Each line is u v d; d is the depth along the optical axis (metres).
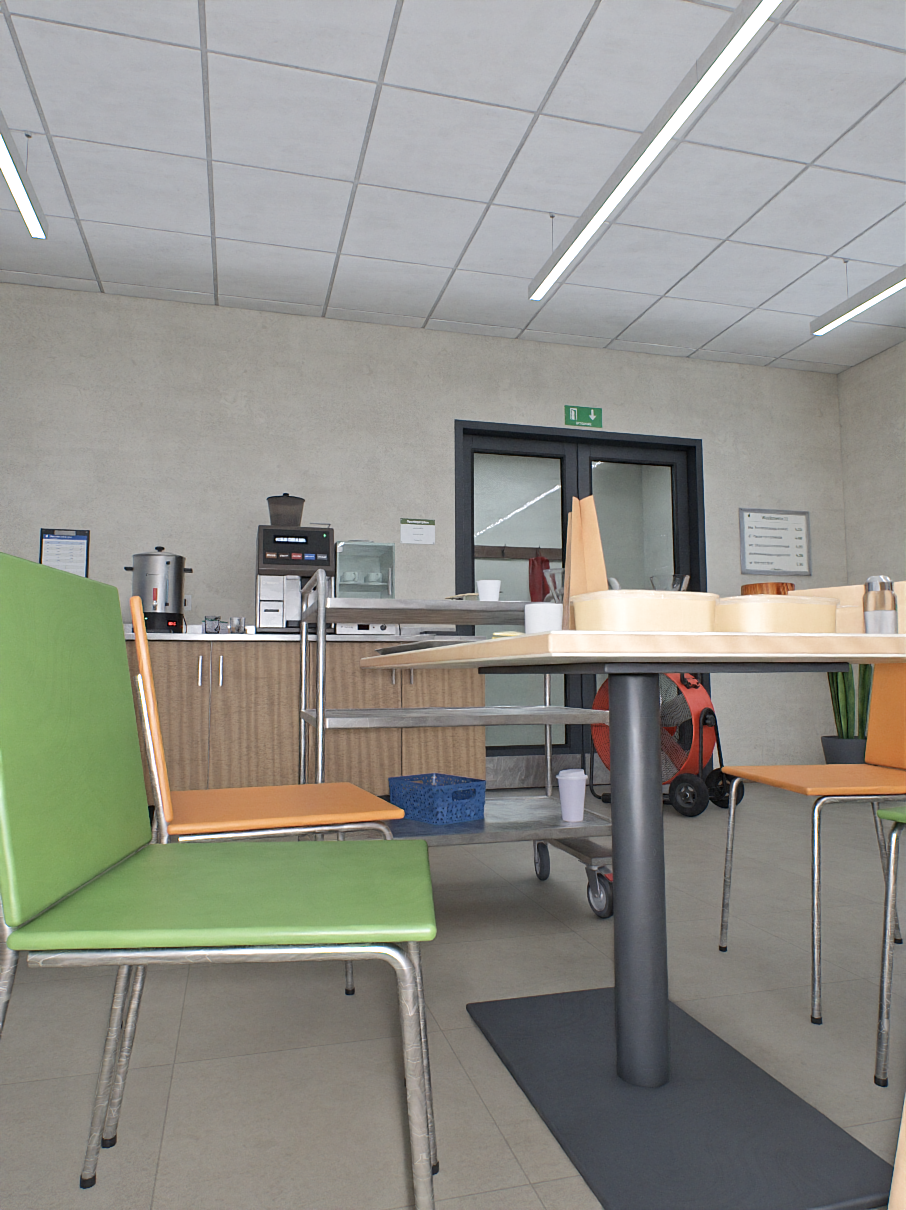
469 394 4.944
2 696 0.789
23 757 0.810
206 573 4.442
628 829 1.377
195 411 4.506
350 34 2.647
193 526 4.447
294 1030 1.594
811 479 5.546
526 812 2.584
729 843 2.049
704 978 1.857
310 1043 1.538
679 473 5.396
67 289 4.391
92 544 4.303
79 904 0.840
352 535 4.675
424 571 4.768
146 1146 1.203
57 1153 1.186
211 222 3.753
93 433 4.355
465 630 4.907
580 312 4.685
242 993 1.782
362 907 0.824
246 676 3.850
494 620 2.652
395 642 4.055
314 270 4.185
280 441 4.615
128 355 4.439
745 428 5.444
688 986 1.809
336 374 4.737
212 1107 1.311
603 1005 1.664
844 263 4.140
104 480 4.348
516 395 5.026
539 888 2.647
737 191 3.518
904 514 5.087
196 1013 1.677
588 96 2.936
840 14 2.576
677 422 5.310
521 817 2.493
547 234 3.854
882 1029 1.376
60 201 3.568
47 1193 1.094
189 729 3.762
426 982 1.841
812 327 4.286
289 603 4.196
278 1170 1.143
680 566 5.334
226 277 4.254
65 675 0.941
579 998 1.700
